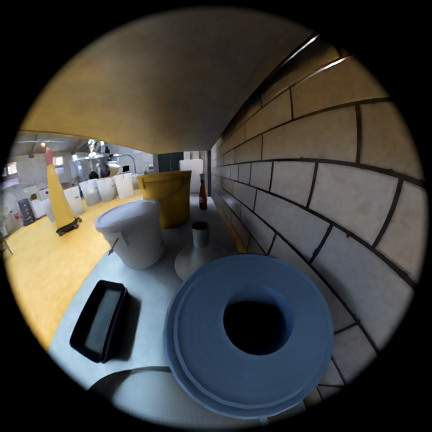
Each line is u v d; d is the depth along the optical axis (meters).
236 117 0.359
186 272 0.263
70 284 0.208
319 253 0.116
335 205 0.089
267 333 0.067
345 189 0.071
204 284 0.085
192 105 0.203
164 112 0.216
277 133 0.174
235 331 0.143
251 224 0.371
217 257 0.287
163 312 0.174
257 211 0.323
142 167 9.058
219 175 0.864
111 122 0.163
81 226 0.822
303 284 0.072
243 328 0.145
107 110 0.106
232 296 0.076
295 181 0.162
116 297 0.159
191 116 0.270
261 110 0.194
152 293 0.215
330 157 0.082
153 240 0.293
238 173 0.450
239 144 0.390
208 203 0.925
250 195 0.362
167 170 4.819
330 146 0.076
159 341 0.110
